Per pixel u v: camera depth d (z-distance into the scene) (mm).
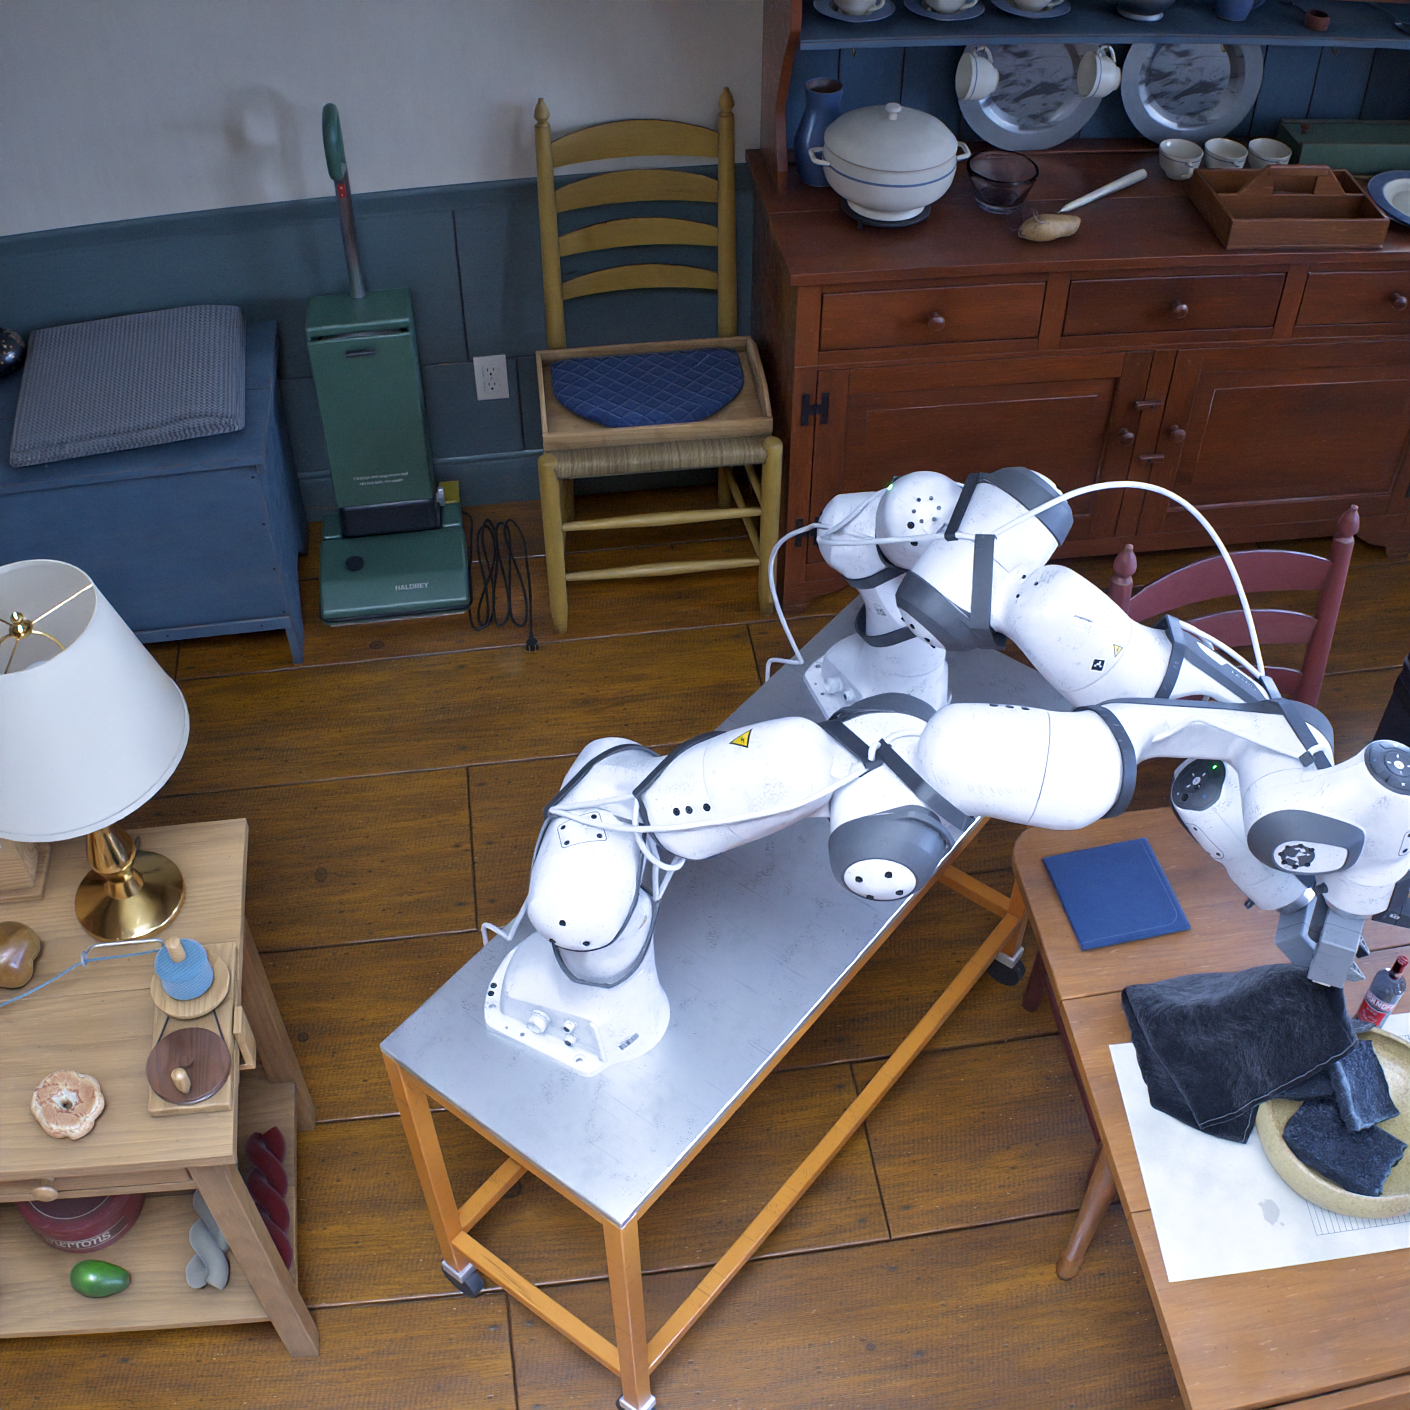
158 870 2081
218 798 3143
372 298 3199
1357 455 3422
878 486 3297
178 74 2902
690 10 2981
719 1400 2336
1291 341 3170
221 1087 1866
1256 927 2029
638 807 1620
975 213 3045
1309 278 3060
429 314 3384
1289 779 1501
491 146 3129
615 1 2946
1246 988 1786
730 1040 1944
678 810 1596
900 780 1533
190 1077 1864
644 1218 2546
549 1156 1832
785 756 1536
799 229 2989
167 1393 2312
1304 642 2356
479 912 2964
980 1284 2468
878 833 1505
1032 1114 2680
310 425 3538
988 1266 2490
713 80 3096
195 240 3163
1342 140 3167
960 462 3282
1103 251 2959
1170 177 3169
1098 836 2134
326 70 2953
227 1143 1836
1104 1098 1859
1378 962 1989
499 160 3154
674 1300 2449
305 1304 2428
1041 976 2728
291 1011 2806
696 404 3244
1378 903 1544
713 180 3194
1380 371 3265
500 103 3064
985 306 3012
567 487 3612
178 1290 2271
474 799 3150
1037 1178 2597
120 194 3060
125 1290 2266
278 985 2844
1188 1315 1668
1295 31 2910
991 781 1483
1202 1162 1798
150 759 1792
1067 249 2960
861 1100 2472
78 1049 1918
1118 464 3345
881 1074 2504
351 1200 2556
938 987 2859
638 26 2990
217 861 2126
